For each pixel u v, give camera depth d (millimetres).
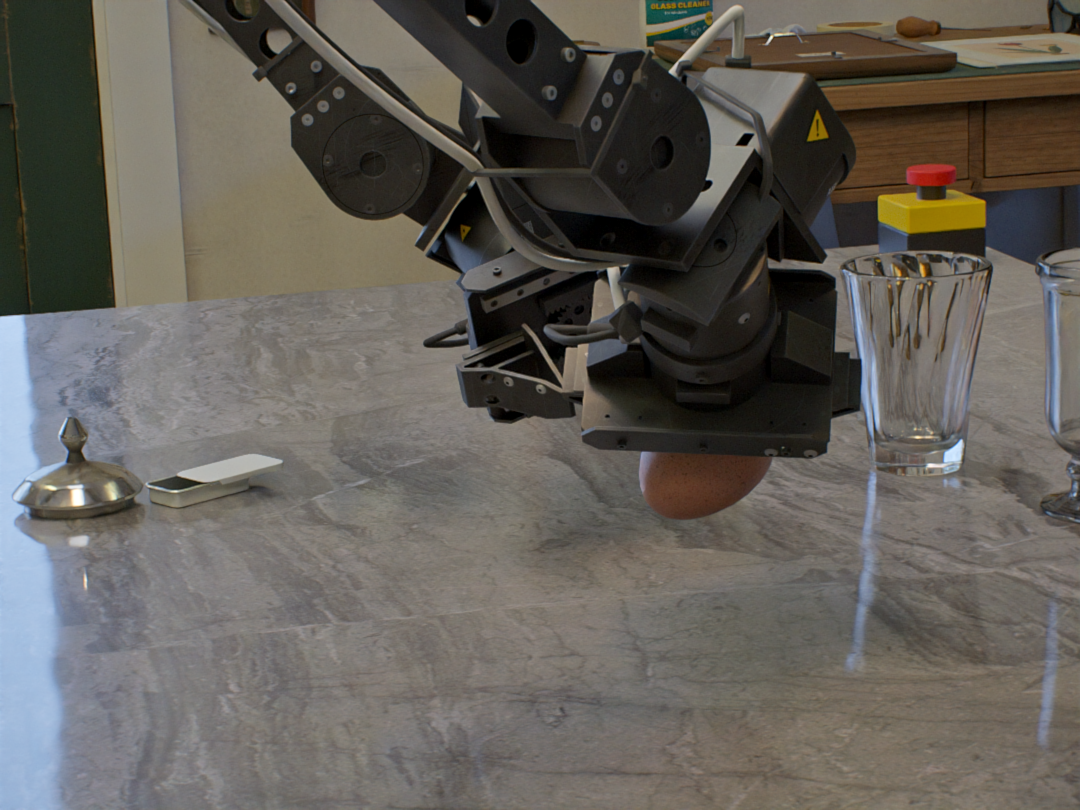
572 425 1679
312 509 1508
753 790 1067
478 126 1091
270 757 1124
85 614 1331
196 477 1542
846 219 3951
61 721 1178
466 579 1364
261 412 1748
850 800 1052
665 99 1081
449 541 1434
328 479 1572
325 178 1398
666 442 1207
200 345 1967
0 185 3651
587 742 1127
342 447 1647
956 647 1229
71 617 1327
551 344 1377
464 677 1215
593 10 3787
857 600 1304
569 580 1355
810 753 1104
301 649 1264
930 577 1336
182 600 1348
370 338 1968
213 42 3664
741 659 1224
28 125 3631
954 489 1496
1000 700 1157
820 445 1195
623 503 1495
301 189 3739
